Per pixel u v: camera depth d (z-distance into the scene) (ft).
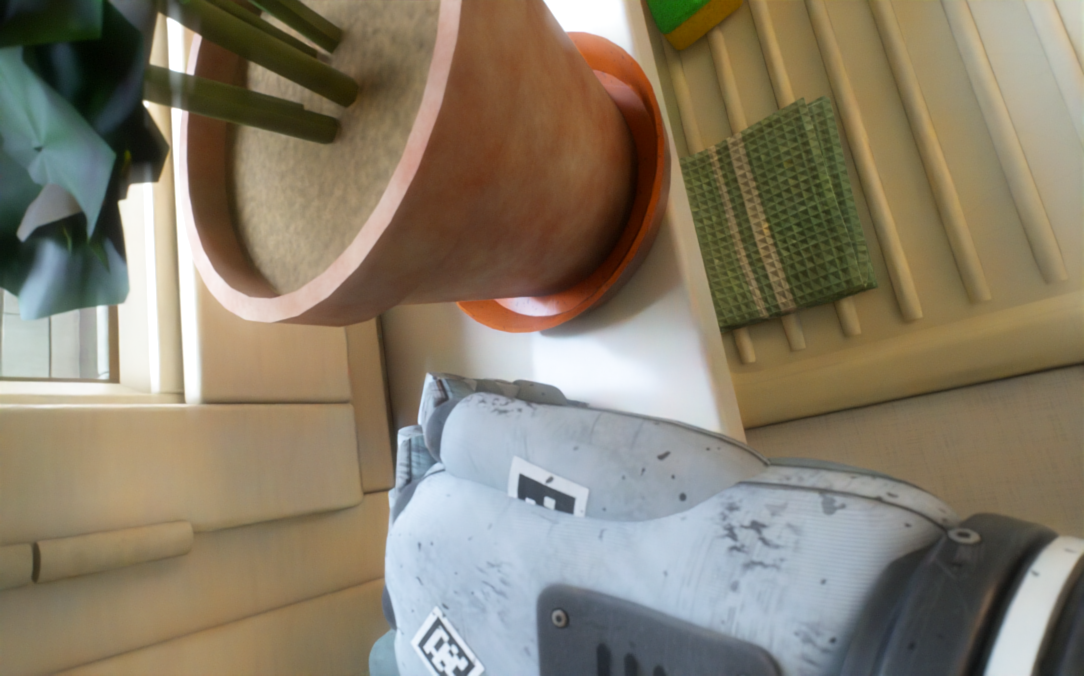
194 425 0.781
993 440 1.193
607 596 0.305
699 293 0.799
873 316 1.337
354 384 1.066
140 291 0.857
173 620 0.755
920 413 1.271
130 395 0.784
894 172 1.329
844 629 0.247
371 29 0.566
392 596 0.409
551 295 0.902
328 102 0.604
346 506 0.931
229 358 0.841
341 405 0.969
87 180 0.294
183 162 0.711
